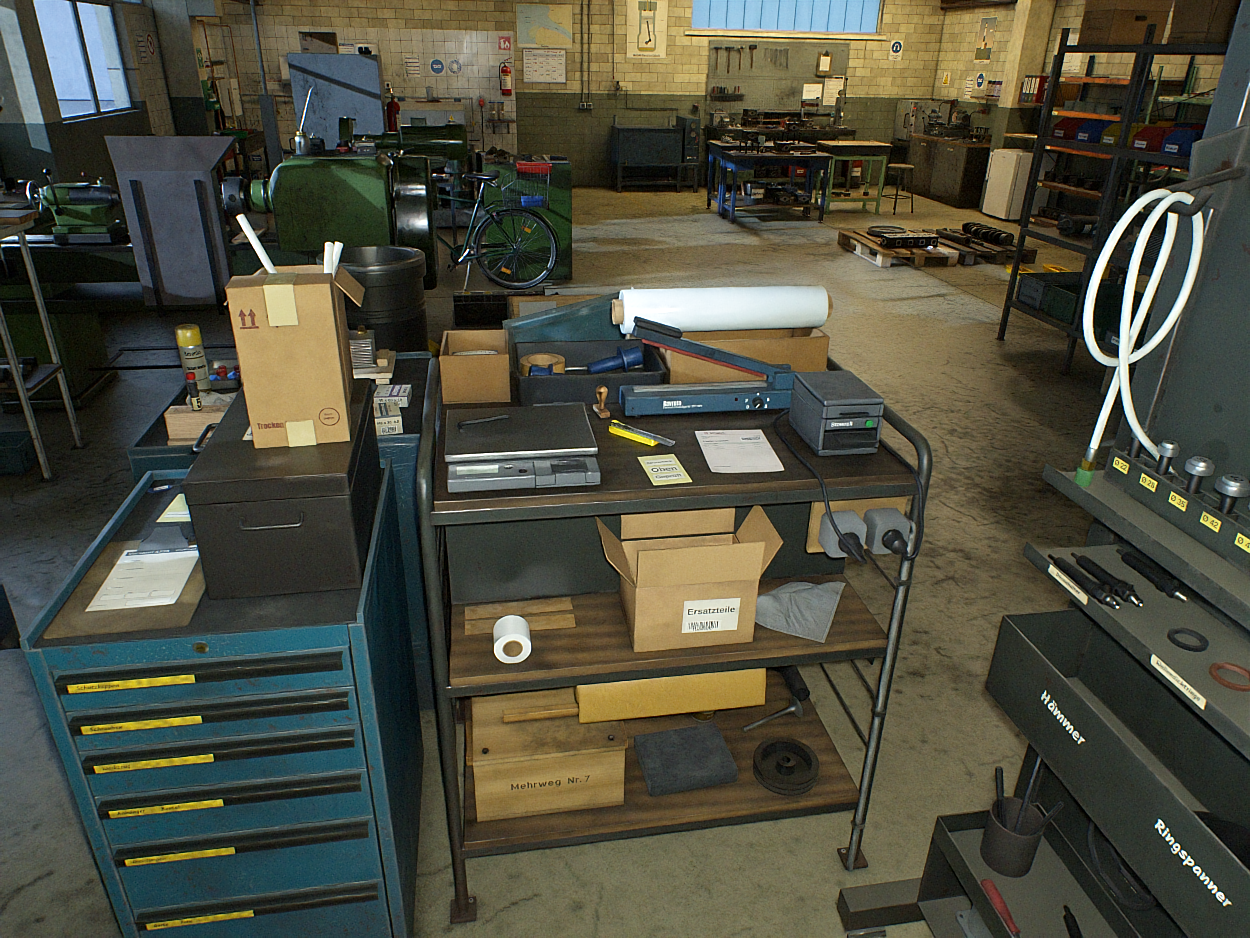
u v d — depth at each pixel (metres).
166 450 2.166
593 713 1.854
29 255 3.930
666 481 1.640
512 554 1.923
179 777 1.592
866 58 13.296
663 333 1.871
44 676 1.456
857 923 1.860
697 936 1.987
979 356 5.976
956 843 1.749
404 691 2.076
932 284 7.895
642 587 1.734
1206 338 1.308
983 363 5.838
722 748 2.143
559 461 1.604
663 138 12.564
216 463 1.527
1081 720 1.348
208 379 2.513
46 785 2.355
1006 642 1.536
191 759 1.552
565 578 1.973
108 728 1.495
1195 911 1.143
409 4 11.970
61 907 2.022
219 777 1.607
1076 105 10.012
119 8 8.351
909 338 6.334
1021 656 1.494
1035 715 1.464
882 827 2.281
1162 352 1.378
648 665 1.791
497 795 1.948
